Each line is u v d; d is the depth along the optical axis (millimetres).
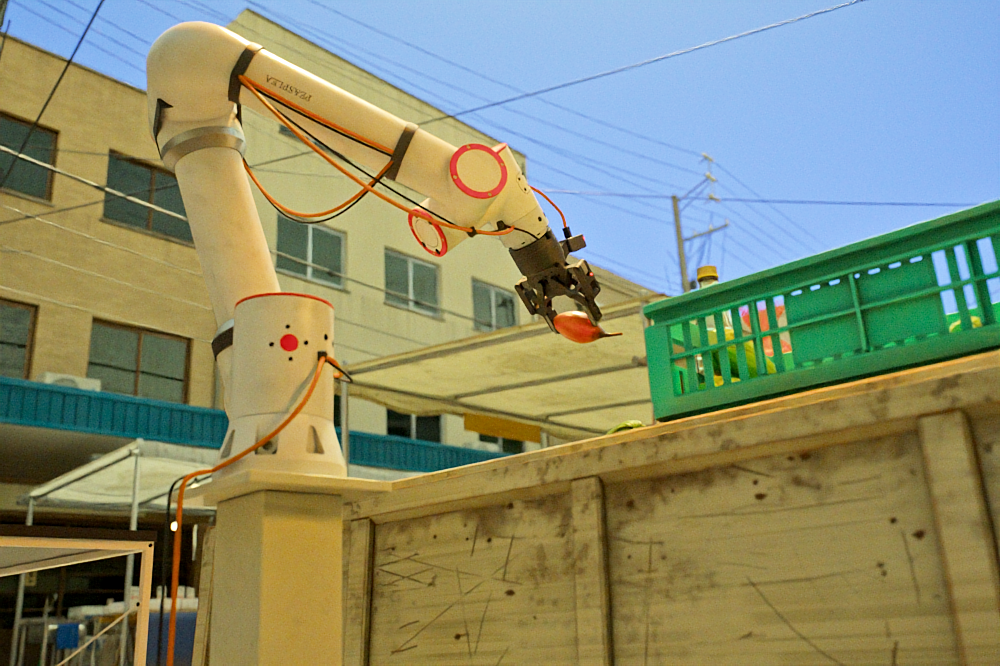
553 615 1009
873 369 925
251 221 1227
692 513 931
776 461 887
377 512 1228
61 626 9169
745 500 897
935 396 793
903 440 813
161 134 1238
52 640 9156
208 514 11200
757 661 844
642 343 5657
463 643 1082
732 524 899
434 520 1171
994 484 755
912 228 931
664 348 1090
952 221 907
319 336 1050
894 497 805
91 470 8982
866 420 827
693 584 908
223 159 1235
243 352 1028
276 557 943
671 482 957
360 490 1000
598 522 990
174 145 1223
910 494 797
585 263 1381
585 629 962
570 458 1038
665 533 945
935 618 756
